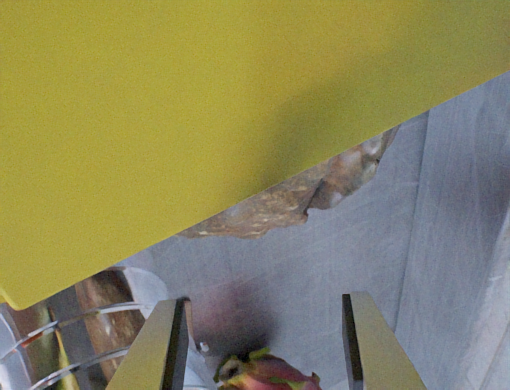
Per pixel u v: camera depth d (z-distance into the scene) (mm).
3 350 368
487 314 566
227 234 365
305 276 585
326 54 161
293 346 670
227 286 543
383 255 619
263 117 167
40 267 169
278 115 169
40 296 177
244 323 596
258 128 169
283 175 186
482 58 188
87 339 363
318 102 172
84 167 153
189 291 525
